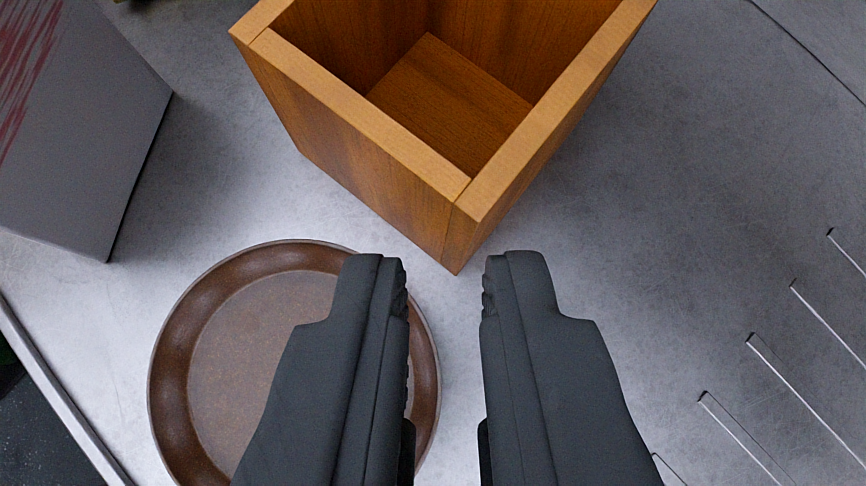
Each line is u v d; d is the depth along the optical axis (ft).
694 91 1.216
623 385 1.057
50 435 3.740
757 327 1.088
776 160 1.179
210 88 1.195
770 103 1.214
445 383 1.054
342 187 1.144
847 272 1.119
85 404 1.028
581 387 0.200
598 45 0.714
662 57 1.235
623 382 1.059
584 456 0.169
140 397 1.034
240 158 1.156
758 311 1.096
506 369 0.215
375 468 0.173
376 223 1.127
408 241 1.119
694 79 1.223
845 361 1.072
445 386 1.052
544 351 0.218
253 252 1.022
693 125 1.195
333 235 1.120
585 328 0.233
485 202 0.658
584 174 1.161
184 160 1.154
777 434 1.036
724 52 1.244
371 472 0.171
